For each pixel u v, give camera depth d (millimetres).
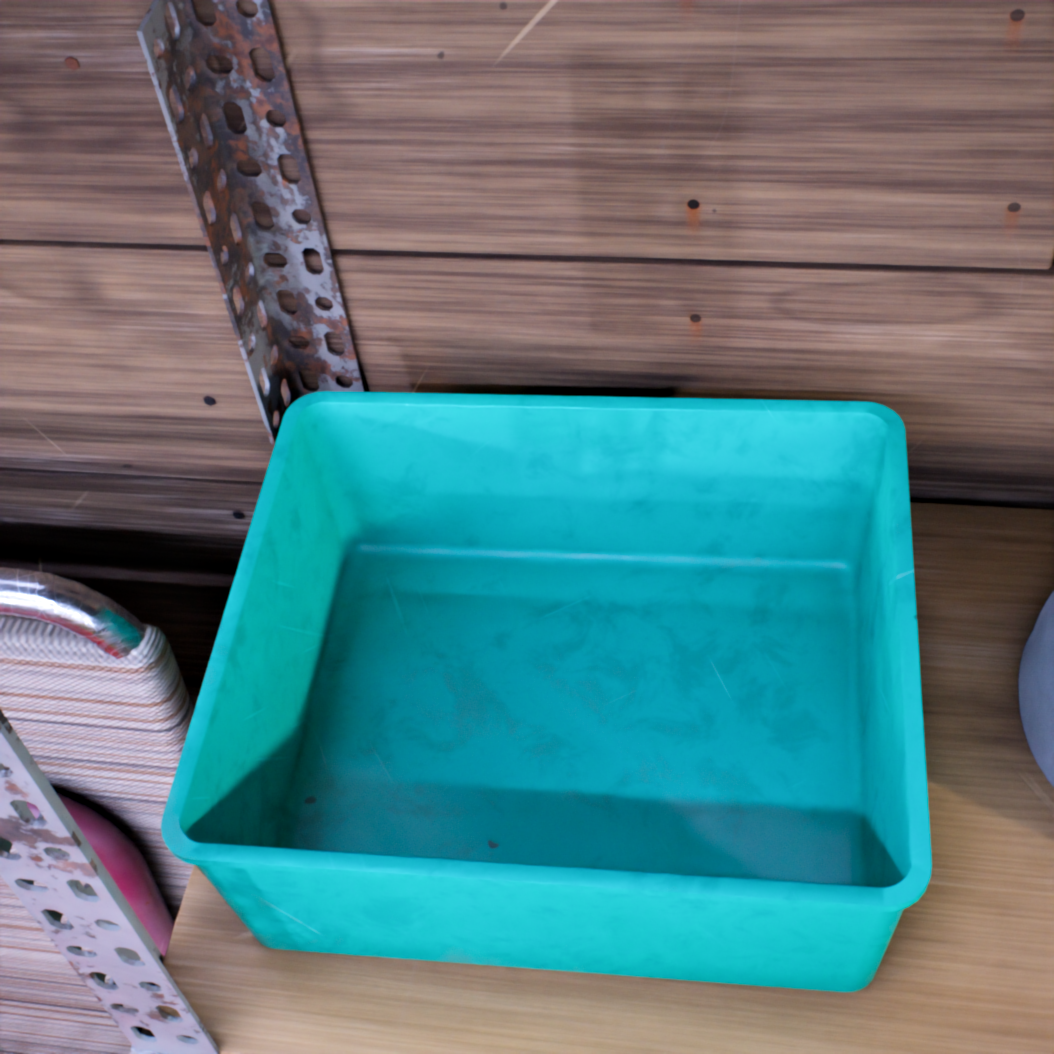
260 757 607
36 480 826
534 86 579
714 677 661
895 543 580
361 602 707
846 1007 565
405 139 608
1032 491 711
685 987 576
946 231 602
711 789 626
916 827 502
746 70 560
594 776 635
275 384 704
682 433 646
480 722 658
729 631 677
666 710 653
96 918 489
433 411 655
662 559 704
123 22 586
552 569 709
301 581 657
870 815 592
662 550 702
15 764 413
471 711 662
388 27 569
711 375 685
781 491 664
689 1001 573
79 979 879
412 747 653
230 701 576
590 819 622
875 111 565
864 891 489
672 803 623
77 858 455
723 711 650
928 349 652
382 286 673
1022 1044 551
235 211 641
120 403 764
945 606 679
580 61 568
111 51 597
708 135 584
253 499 809
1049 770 614
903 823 512
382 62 582
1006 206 589
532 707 660
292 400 730
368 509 707
